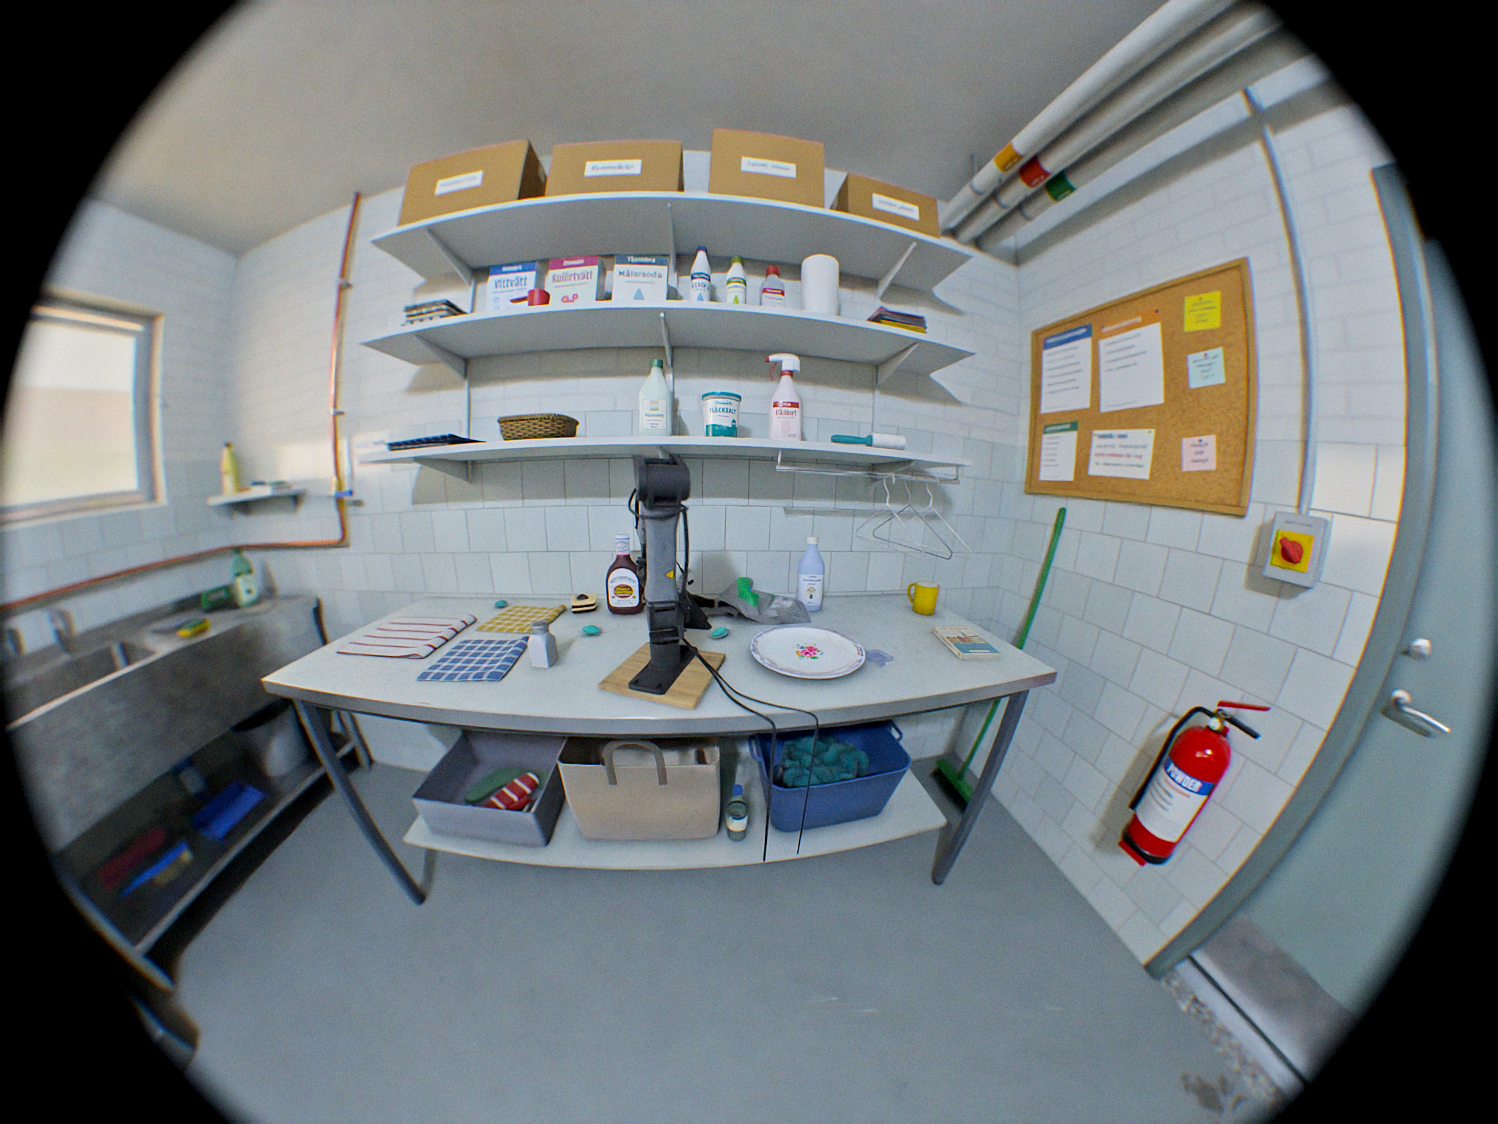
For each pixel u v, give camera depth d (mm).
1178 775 481
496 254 757
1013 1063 346
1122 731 752
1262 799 330
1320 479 274
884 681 673
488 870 858
